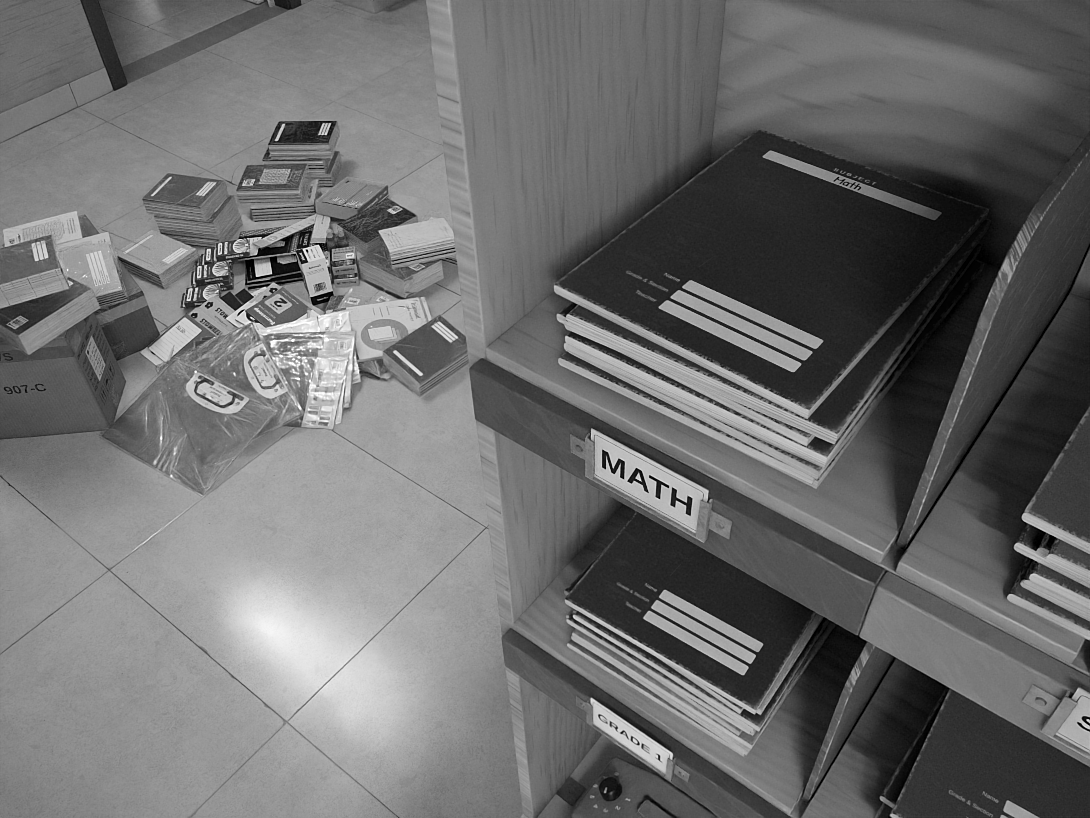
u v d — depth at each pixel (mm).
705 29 587
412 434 2434
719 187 560
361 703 1917
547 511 703
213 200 2963
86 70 3687
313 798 1784
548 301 569
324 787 1799
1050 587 398
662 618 663
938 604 425
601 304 488
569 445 523
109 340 2613
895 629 441
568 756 1006
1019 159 534
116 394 2528
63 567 2173
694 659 640
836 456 469
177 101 3725
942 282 501
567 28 477
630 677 698
